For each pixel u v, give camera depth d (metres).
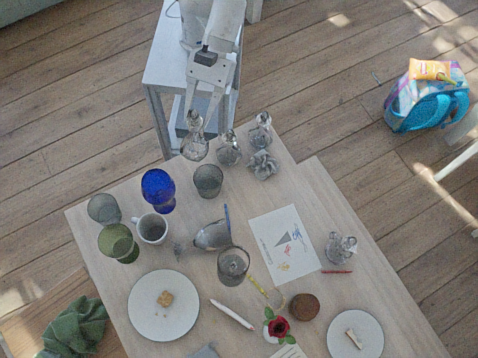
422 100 1.952
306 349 1.160
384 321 1.193
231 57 1.523
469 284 1.982
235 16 0.962
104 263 1.225
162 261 1.234
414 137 2.264
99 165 2.134
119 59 2.363
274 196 1.316
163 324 1.164
